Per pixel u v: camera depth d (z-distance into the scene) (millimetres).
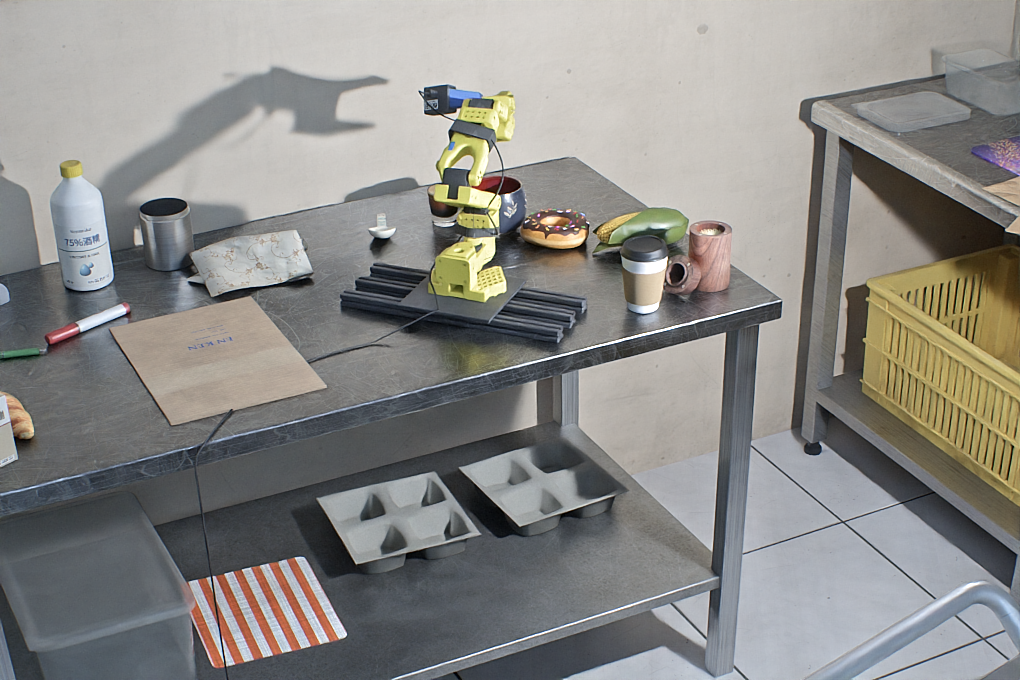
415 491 2926
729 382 2548
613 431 3318
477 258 2406
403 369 2297
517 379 2314
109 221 2632
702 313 2426
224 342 2362
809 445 3448
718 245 2444
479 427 3164
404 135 2794
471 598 2698
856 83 3167
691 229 2459
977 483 3055
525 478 2939
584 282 2516
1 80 2443
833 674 1590
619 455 3356
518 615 2658
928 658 2882
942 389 3103
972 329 3401
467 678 2859
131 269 2577
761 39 3020
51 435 2160
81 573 2763
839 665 1599
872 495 3320
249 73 2617
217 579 2745
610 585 2722
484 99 2387
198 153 2644
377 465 3100
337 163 2763
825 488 3345
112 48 2497
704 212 3154
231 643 2600
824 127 3038
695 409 3387
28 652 2583
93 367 2313
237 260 2541
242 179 2701
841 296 3418
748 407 2568
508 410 3175
